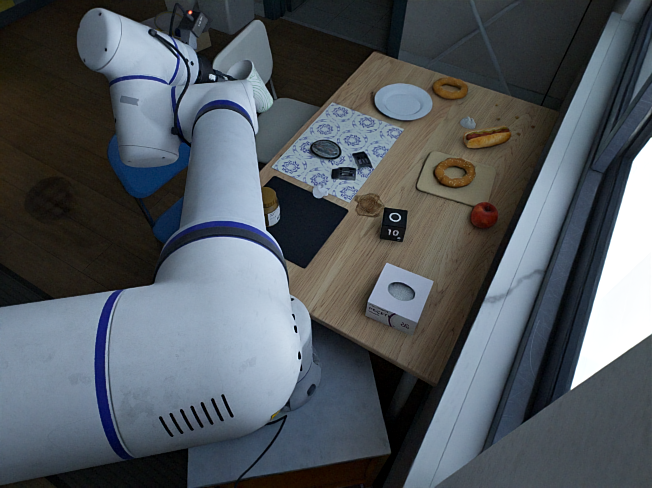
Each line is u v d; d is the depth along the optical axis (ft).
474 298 3.651
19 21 10.687
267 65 6.122
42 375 0.996
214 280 1.178
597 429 0.657
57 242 6.928
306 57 9.962
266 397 1.091
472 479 1.253
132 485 4.974
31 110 8.779
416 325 3.504
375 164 4.547
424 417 4.297
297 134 4.814
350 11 11.158
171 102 2.528
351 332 3.464
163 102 2.526
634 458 0.531
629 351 0.675
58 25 10.612
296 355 1.181
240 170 1.822
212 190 1.648
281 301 1.249
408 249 3.933
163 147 2.561
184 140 2.566
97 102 8.951
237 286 1.167
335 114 5.009
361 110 5.062
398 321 3.379
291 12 11.104
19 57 9.823
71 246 6.885
